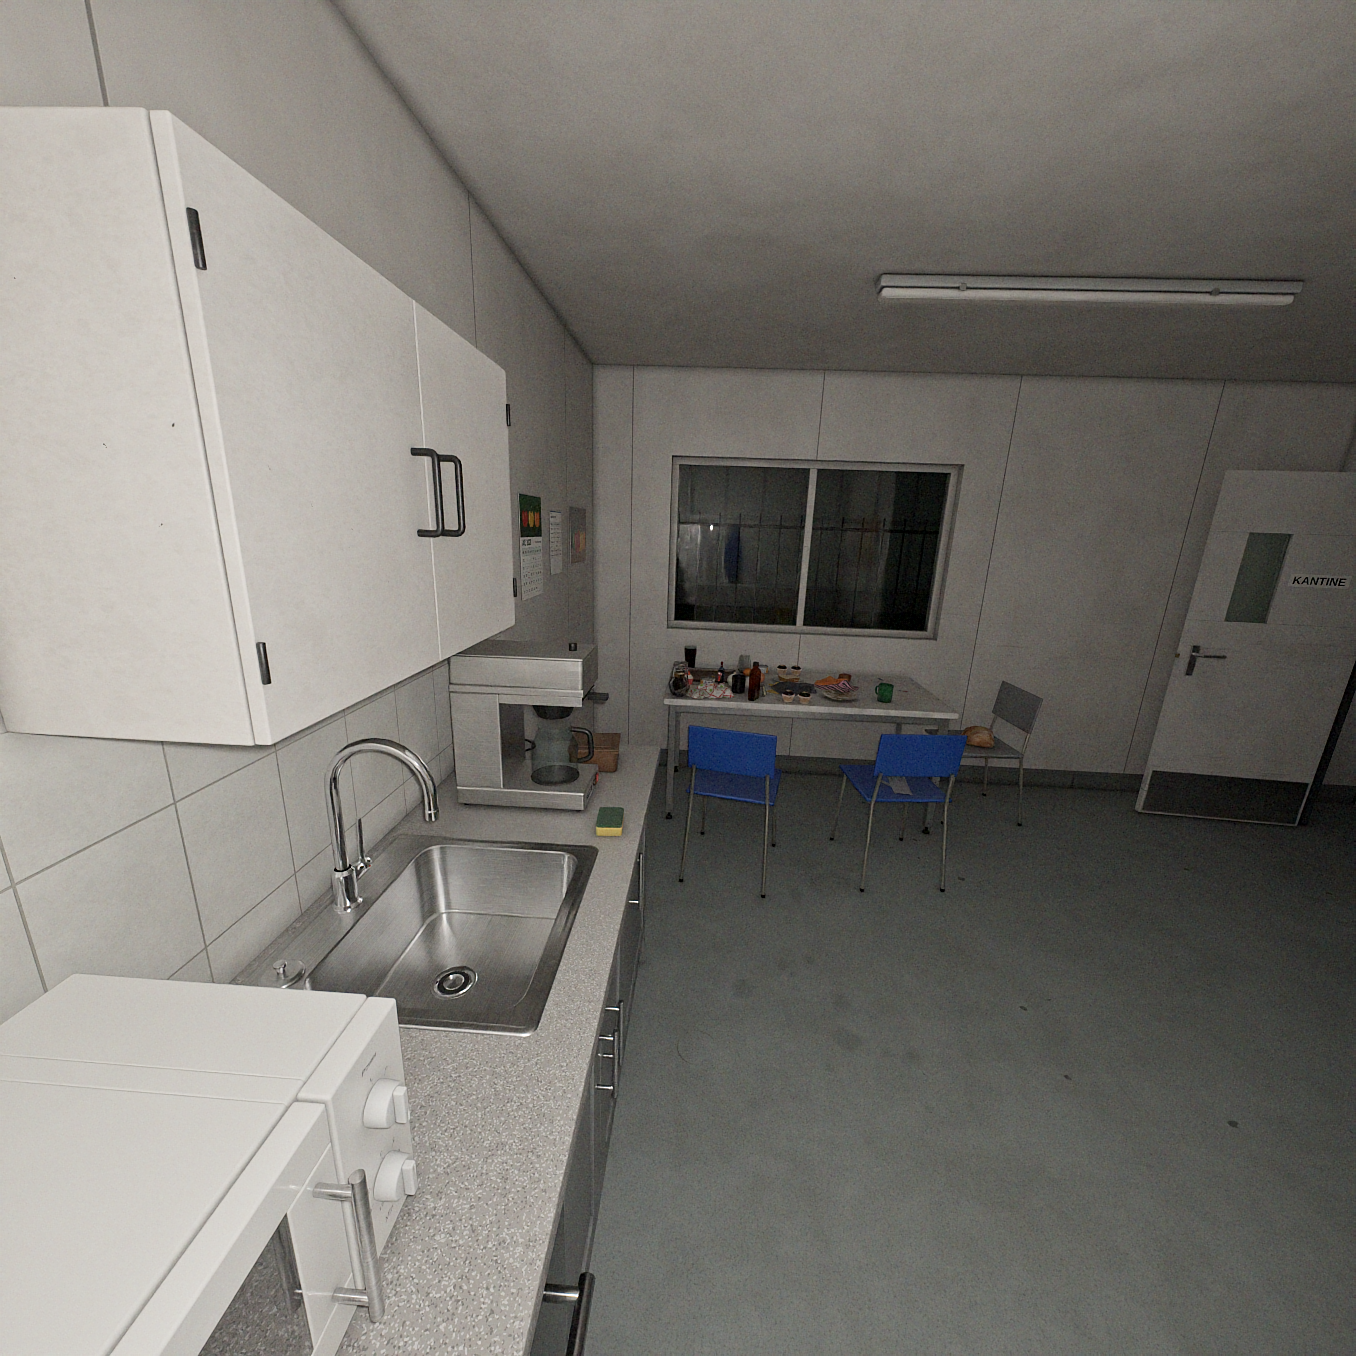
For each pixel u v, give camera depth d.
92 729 0.616
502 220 1.843
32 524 0.561
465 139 1.457
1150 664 3.750
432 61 1.213
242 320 0.548
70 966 0.701
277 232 0.586
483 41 1.157
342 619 0.721
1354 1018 2.110
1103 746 3.911
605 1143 1.362
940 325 2.618
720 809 3.509
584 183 1.627
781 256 2.016
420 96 1.315
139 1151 0.444
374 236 1.242
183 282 0.498
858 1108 1.713
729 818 3.403
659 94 1.282
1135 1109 1.740
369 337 0.748
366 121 1.196
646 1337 1.213
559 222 1.843
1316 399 3.307
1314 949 2.468
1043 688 3.830
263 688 0.596
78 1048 0.526
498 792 1.534
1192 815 3.616
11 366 0.523
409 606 0.882
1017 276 2.094
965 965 2.302
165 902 0.824
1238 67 1.153
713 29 1.110
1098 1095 1.780
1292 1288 1.332
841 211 1.721
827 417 3.473
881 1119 1.683
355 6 1.088
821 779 3.988
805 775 4.044
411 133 1.368
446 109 1.353
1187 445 3.405
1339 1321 1.278
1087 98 1.248
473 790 1.537
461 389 1.025
